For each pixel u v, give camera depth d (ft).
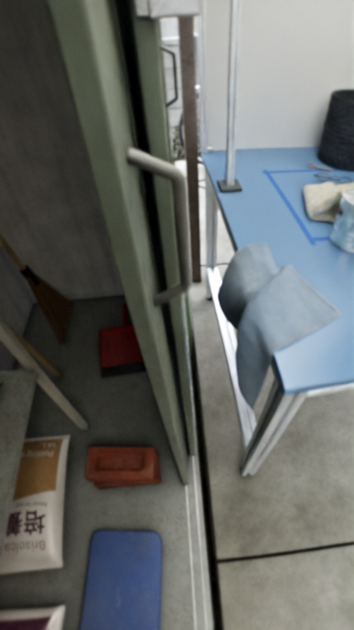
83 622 2.330
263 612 2.479
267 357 1.649
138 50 0.649
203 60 2.574
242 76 2.752
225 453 3.497
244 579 2.652
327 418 3.666
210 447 3.556
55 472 3.071
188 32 2.637
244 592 2.584
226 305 2.220
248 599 2.547
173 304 1.368
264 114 3.058
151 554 2.649
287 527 2.923
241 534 2.918
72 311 4.788
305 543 2.808
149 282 0.998
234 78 2.022
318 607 2.474
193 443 2.958
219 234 6.211
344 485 3.135
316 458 3.364
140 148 0.973
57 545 2.637
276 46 2.566
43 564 2.567
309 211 2.317
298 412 3.754
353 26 2.491
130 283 0.814
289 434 3.582
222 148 3.332
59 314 4.404
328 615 2.437
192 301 5.072
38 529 2.662
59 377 4.076
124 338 4.451
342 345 1.596
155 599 2.412
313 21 2.442
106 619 2.336
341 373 1.490
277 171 2.943
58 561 2.575
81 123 0.500
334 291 1.853
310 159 3.132
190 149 3.583
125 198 0.634
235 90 2.076
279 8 2.359
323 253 2.091
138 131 0.943
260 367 1.741
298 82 2.818
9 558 2.544
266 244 2.088
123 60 0.691
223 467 3.393
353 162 2.838
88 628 2.305
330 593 2.529
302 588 2.569
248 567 2.715
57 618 2.331
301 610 2.469
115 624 2.313
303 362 1.548
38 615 2.325
